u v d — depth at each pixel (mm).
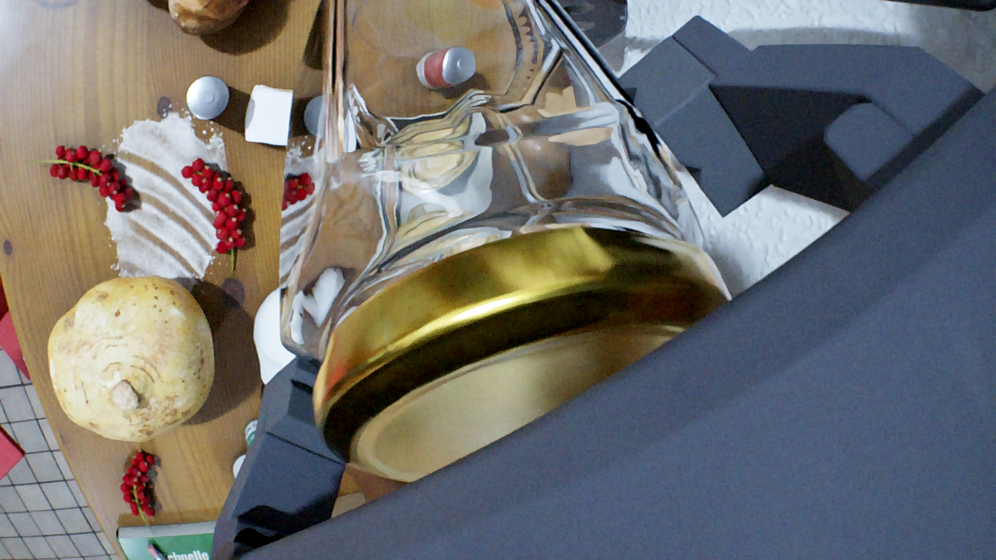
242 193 322
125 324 250
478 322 52
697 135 54
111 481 326
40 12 213
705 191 59
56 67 234
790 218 270
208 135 307
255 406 378
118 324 247
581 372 64
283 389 92
